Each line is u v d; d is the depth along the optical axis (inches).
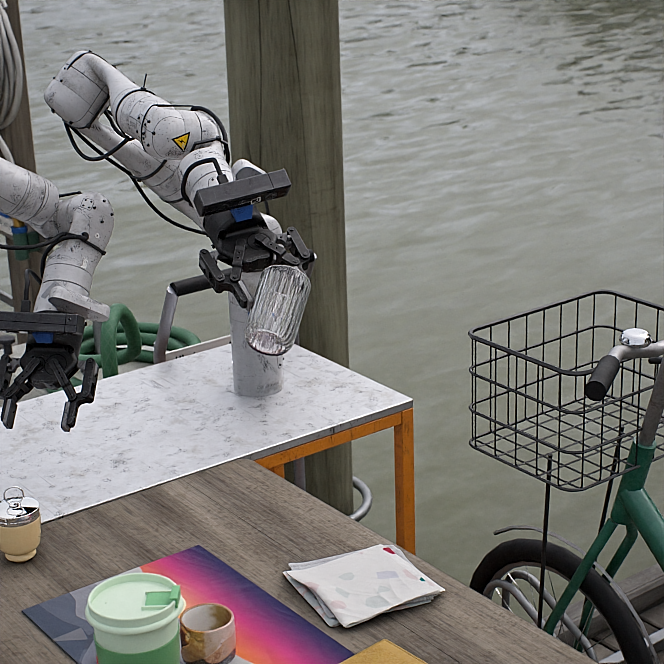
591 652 104.89
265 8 136.48
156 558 75.19
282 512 79.62
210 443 93.70
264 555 75.10
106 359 111.75
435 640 66.93
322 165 142.53
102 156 85.22
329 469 152.97
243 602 70.52
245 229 73.89
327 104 141.28
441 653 65.89
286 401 99.91
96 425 97.08
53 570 74.36
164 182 92.16
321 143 141.78
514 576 109.88
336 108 142.83
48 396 102.23
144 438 94.80
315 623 68.68
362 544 75.87
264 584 72.29
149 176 91.60
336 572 72.18
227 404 99.75
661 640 125.28
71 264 80.02
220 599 70.86
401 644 66.71
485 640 66.79
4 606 71.12
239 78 140.36
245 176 73.78
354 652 66.21
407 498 101.74
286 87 138.76
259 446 93.00
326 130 141.93
